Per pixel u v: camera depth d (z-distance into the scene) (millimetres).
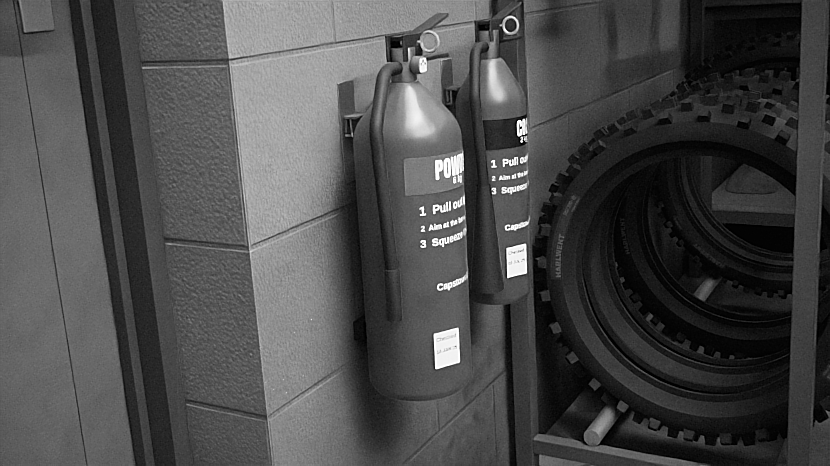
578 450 1851
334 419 1374
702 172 3035
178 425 1296
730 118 1676
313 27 1270
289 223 1251
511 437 1954
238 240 1188
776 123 1658
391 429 1520
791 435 1633
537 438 1900
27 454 1159
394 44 1285
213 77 1145
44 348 1171
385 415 1501
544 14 1964
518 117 1539
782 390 1754
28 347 1150
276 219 1226
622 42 2426
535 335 2034
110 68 1181
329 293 1343
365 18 1379
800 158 1519
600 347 1915
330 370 1357
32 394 1160
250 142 1171
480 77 1533
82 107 1198
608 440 2073
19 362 1140
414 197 1255
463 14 1647
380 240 1283
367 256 1311
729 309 2799
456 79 1640
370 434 1465
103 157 1204
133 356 1271
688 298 2288
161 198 1237
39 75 1139
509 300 1603
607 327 1953
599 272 2042
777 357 1944
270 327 1230
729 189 3260
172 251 1250
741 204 3088
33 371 1159
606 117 2353
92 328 1235
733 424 1792
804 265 1555
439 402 1661
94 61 1182
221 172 1175
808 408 1607
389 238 1242
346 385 1397
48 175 1160
